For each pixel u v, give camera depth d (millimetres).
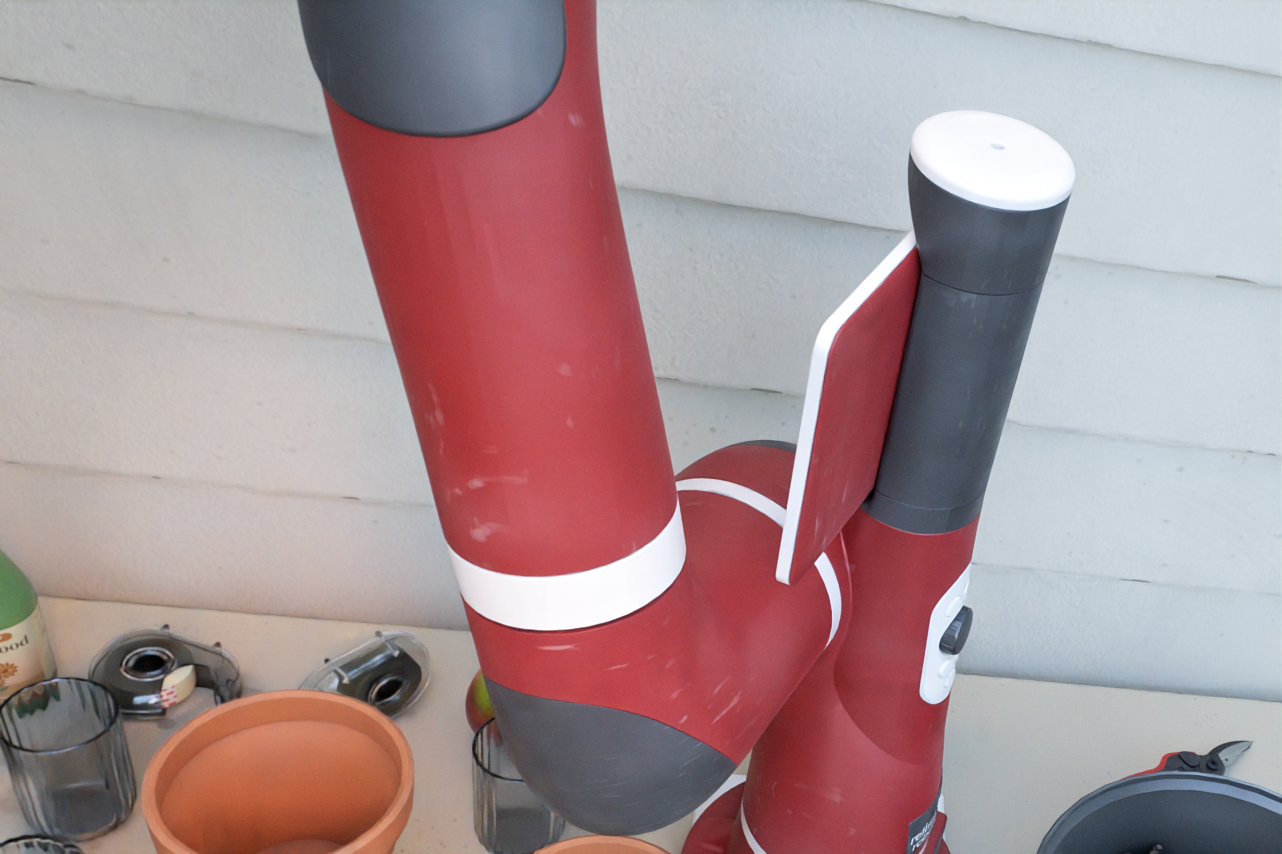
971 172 726
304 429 1157
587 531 679
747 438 1198
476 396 634
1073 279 1123
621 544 693
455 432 648
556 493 663
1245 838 1176
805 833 1022
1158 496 1276
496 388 631
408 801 1001
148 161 1008
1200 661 1421
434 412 648
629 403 665
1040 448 1231
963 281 756
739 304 1111
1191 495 1278
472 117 571
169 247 1047
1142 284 1131
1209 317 1156
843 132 1025
